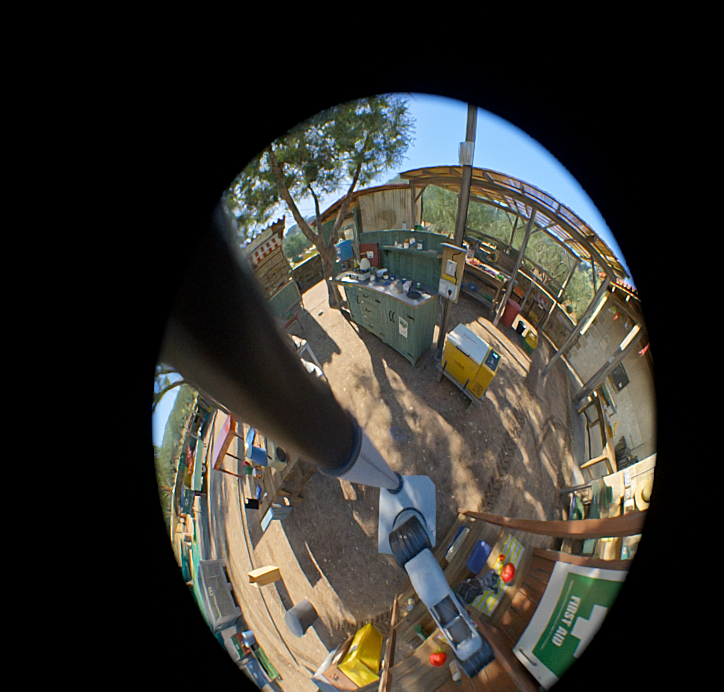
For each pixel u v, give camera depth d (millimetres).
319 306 3147
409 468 1494
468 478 1425
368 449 126
